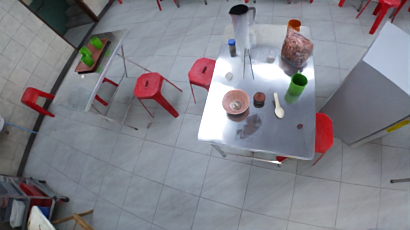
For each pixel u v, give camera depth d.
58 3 3.307
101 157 1.934
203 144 1.670
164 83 2.093
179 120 1.841
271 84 0.913
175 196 1.548
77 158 2.036
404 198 0.990
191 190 1.533
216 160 1.580
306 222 1.193
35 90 2.184
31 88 2.130
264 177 1.416
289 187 1.331
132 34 2.712
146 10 2.913
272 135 0.812
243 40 1.079
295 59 0.864
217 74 1.029
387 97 0.712
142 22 2.777
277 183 1.369
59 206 1.840
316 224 1.165
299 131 0.784
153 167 1.715
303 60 0.845
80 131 2.197
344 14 1.811
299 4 2.049
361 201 1.118
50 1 3.104
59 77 2.793
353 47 1.620
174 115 1.823
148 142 1.840
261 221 1.290
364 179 1.171
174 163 1.674
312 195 1.257
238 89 0.884
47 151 2.265
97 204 1.718
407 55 0.646
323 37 1.765
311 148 0.741
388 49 0.691
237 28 1.021
